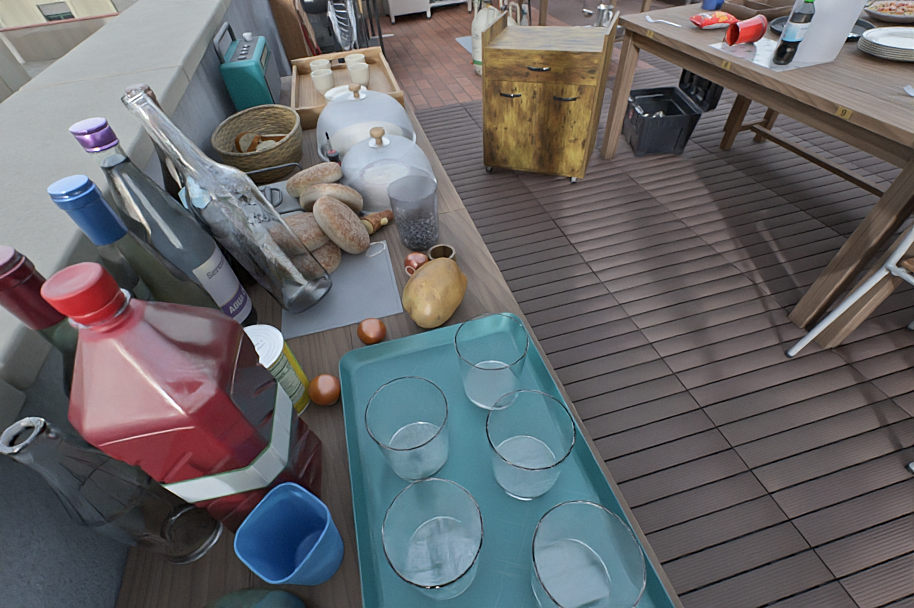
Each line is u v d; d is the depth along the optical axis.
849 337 1.571
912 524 1.139
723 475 1.264
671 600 0.341
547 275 1.931
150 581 0.398
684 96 2.579
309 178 0.733
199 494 0.333
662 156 2.594
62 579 0.346
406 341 0.558
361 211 0.800
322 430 0.495
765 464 1.291
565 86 2.068
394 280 0.667
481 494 0.428
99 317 0.233
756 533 1.153
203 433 0.273
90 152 0.406
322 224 0.645
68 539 0.360
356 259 0.711
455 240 0.729
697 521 1.184
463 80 3.788
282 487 0.352
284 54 2.931
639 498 1.237
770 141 2.620
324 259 0.670
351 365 0.548
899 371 1.474
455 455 0.458
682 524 1.182
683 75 2.631
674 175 2.434
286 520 0.377
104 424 0.251
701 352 1.575
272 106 1.020
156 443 0.271
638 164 2.550
